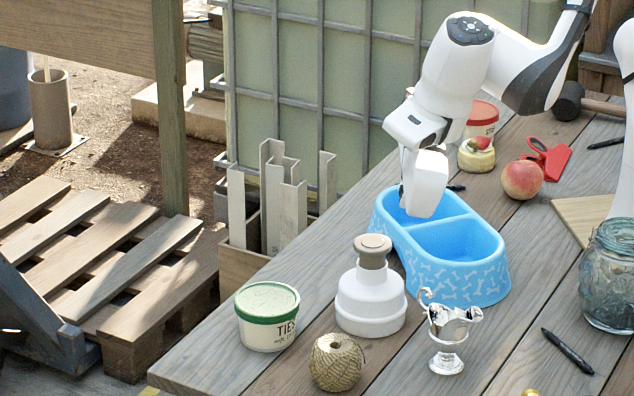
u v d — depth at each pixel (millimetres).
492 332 1998
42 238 3535
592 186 2441
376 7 3152
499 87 1754
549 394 1853
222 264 3234
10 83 4363
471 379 1887
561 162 2511
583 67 2929
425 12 3089
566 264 2182
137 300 3255
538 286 2119
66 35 3704
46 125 4308
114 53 3639
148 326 3149
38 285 3315
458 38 1674
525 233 2278
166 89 3551
